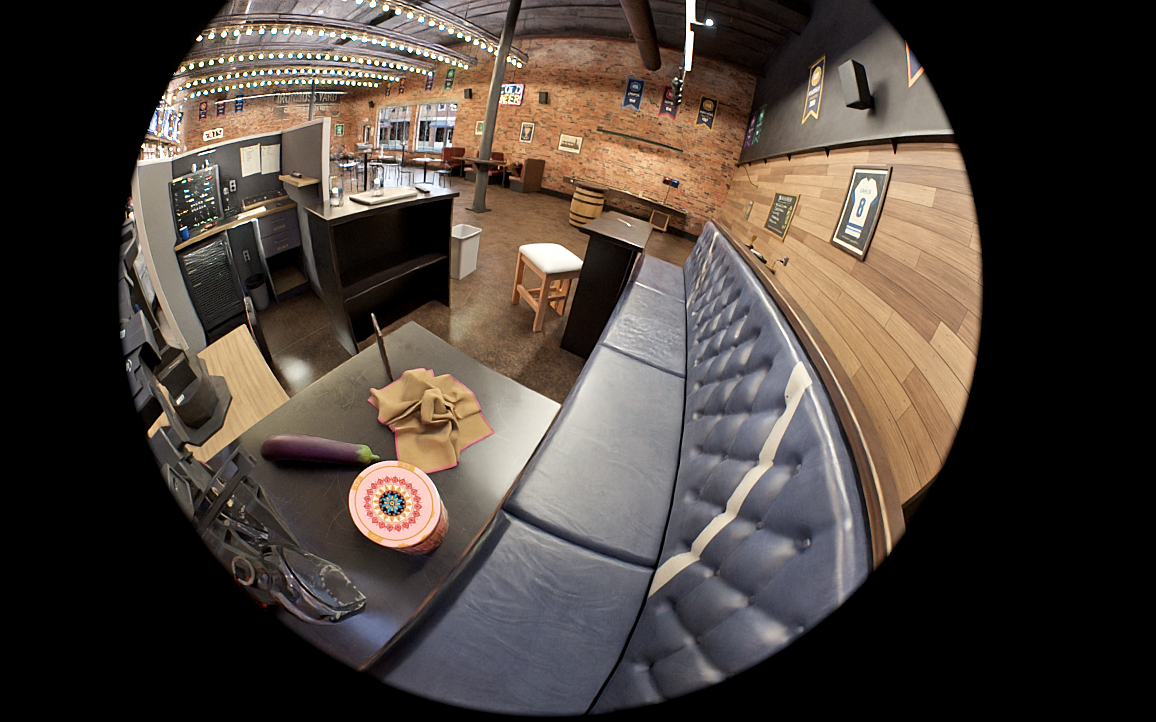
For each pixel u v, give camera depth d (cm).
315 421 31.4
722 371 75.7
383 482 21.8
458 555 22.0
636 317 141.8
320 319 178.4
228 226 106.1
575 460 66.8
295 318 168.6
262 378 36.6
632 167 736.3
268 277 165.6
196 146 362.5
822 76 150.9
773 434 36.6
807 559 11.0
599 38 520.6
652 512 53.1
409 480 23.2
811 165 204.6
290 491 19.4
